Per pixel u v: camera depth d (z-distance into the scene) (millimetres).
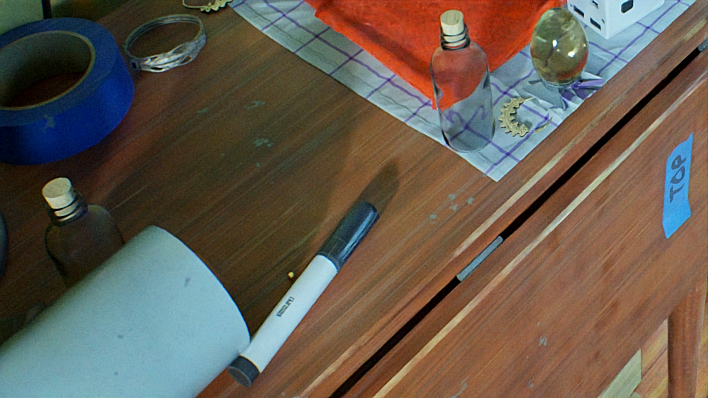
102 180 758
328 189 746
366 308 678
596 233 808
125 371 568
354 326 669
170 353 584
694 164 902
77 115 760
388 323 676
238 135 784
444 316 700
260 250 711
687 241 961
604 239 823
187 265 598
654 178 850
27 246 719
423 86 792
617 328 915
